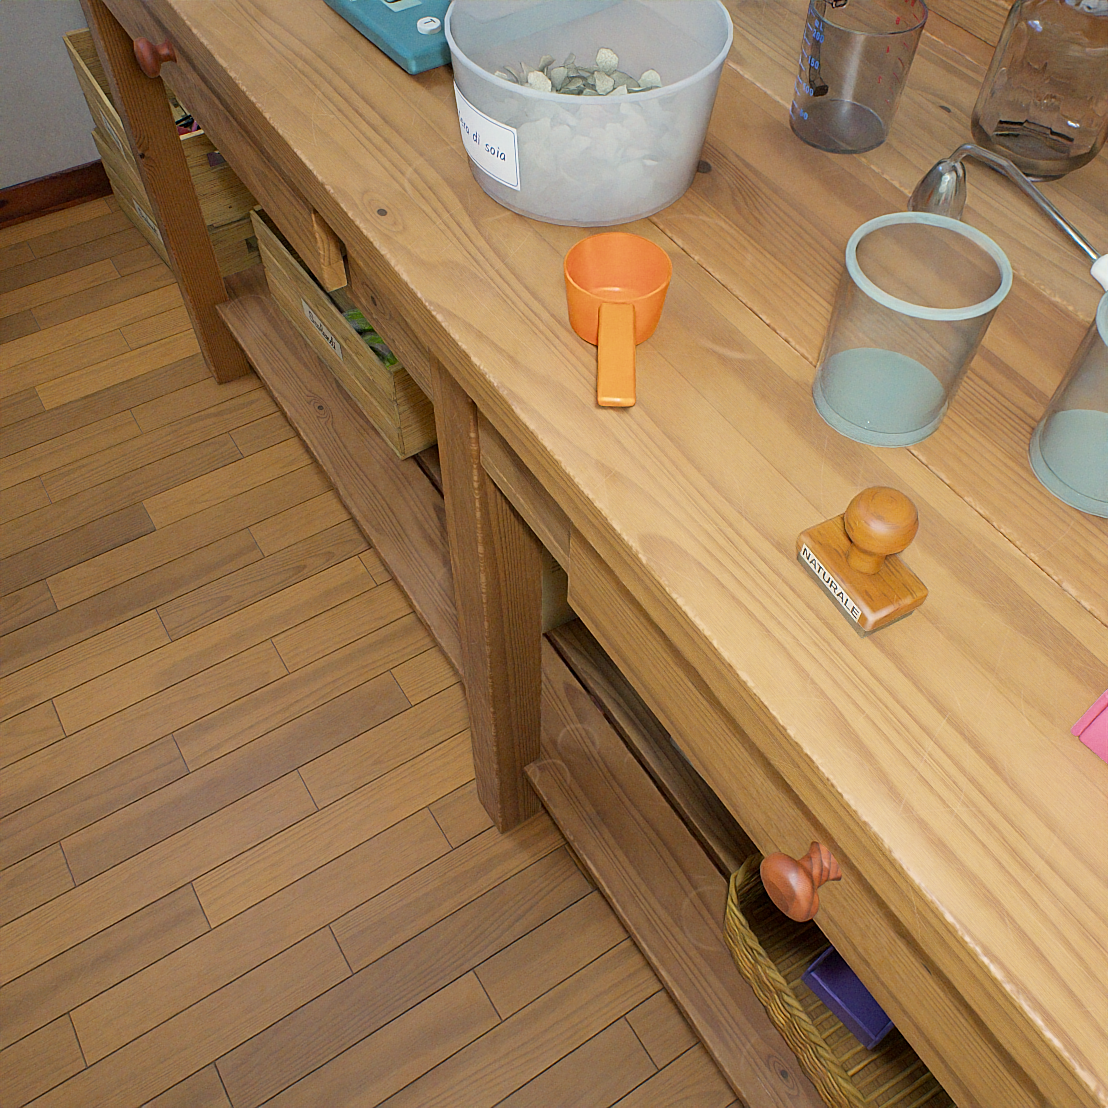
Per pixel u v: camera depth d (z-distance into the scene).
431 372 0.720
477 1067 1.135
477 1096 1.118
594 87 0.667
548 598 1.225
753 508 0.479
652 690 0.577
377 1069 1.133
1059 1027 0.346
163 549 1.552
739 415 0.514
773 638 0.436
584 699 1.229
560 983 1.191
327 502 1.610
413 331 0.731
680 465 0.494
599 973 1.196
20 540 1.559
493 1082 1.127
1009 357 0.542
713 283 0.575
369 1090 1.121
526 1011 1.170
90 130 1.979
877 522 0.403
